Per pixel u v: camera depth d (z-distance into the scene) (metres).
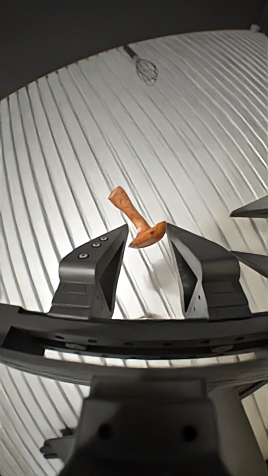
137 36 0.411
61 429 0.241
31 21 0.262
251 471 0.166
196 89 0.368
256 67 0.386
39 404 0.260
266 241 0.289
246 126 0.339
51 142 0.359
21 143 0.368
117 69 0.400
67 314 0.064
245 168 0.319
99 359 0.269
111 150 0.356
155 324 0.062
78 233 0.313
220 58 0.397
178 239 0.105
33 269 0.306
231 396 0.210
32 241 0.317
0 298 0.299
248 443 0.185
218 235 0.297
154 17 0.360
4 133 0.382
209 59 0.396
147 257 0.299
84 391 0.258
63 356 0.283
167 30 0.413
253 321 0.055
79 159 0.357
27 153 0.361
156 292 0.286
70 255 0.082
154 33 0.414
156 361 0.263
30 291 0.298
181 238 0.101
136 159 0.348
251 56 0.399
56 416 0.248
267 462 0.185
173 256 0.123
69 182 0.348
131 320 0.064
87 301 0.068
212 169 0.322
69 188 0.332
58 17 0.281
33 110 0.405
